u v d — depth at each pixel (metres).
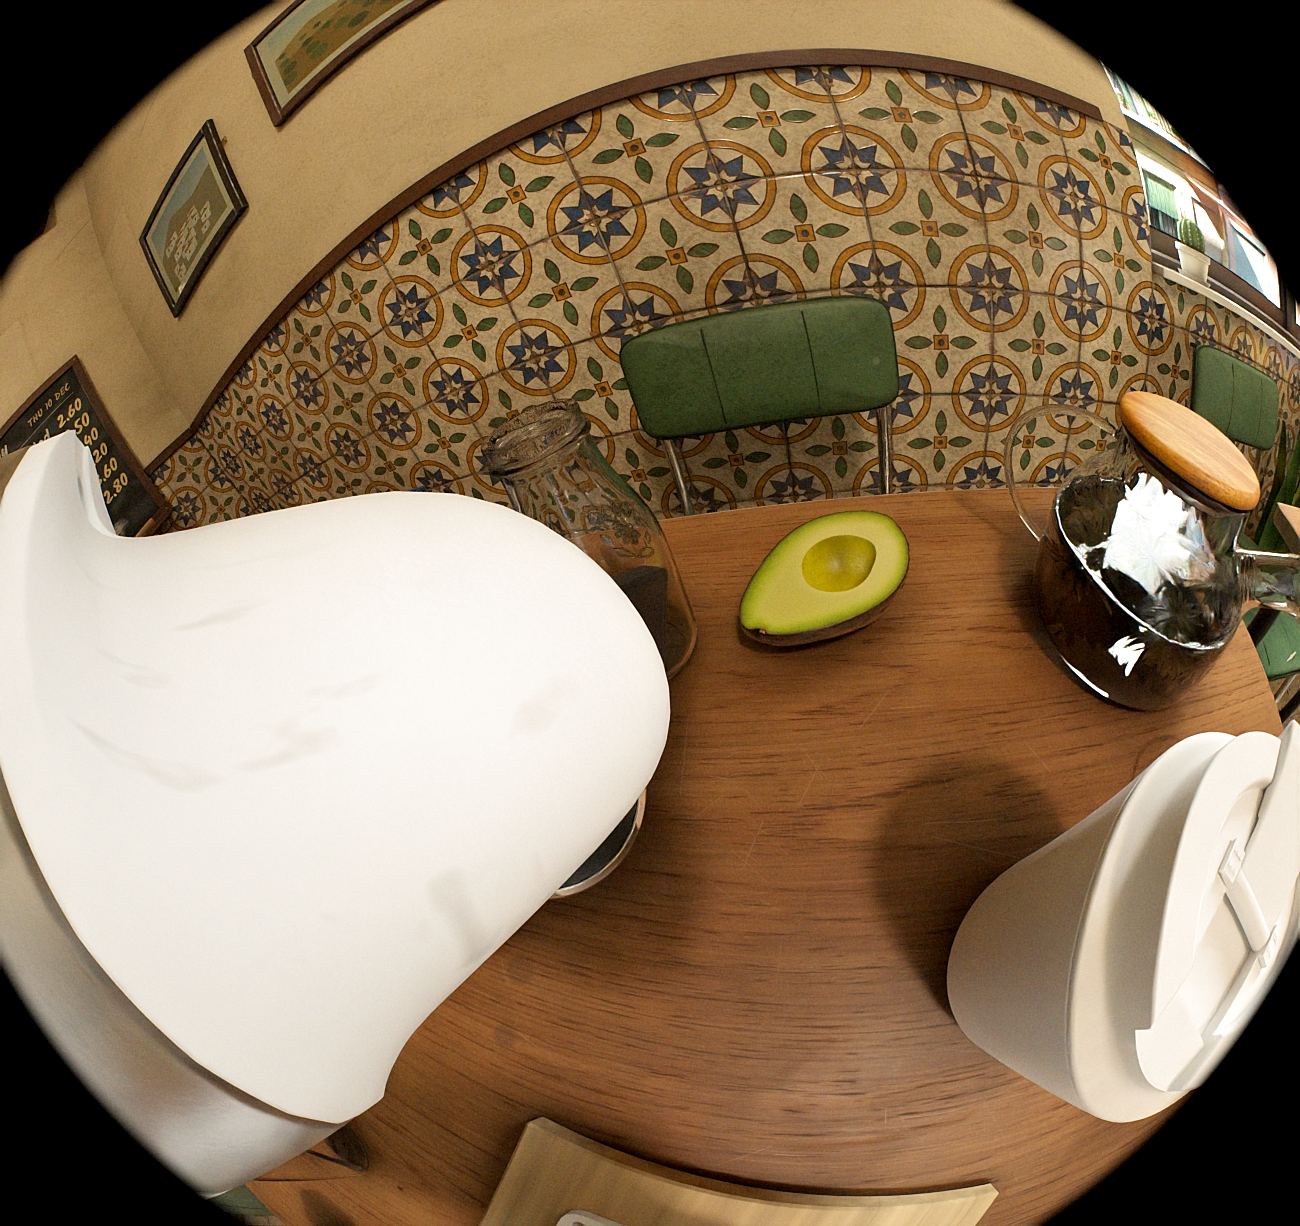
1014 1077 0.057
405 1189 0.060
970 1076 0.068
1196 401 0.243
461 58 0.224
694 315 0.606
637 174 0.424
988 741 0.155
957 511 0.243
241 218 0.390
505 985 0.151
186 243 0.374
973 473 0.690
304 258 0.517
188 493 0.920
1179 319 0.222
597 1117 0.100
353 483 1.024
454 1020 0.141
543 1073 0.118
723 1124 0.089
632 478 0.895
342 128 0.293
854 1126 0.072
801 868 0.154
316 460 0.971
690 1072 0.109
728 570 0.275
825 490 0.820
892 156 0.309
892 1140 0.061
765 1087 0.097
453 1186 0.068
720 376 0.524
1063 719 0.143
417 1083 0.116
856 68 0.195
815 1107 0.084
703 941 0.147
